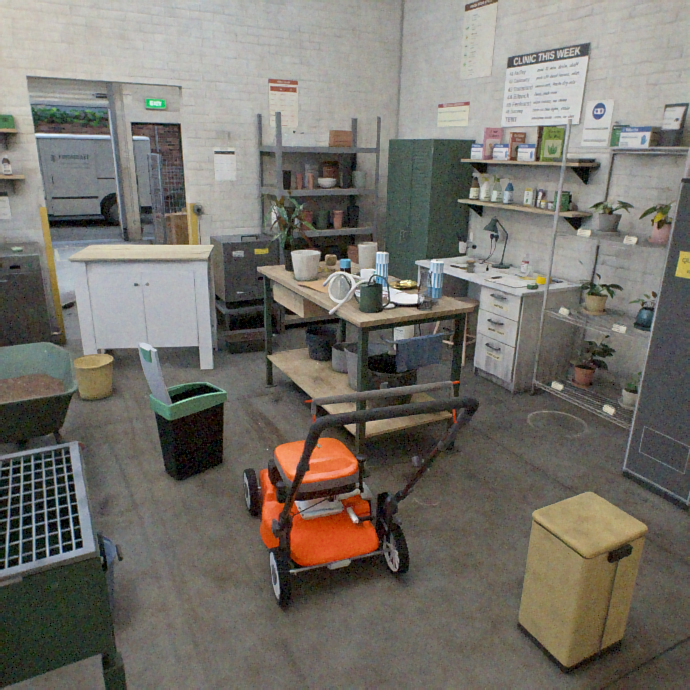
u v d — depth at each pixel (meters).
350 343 3.730
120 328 4.404
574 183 4.190
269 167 5.556
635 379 3.965
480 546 2.600
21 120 4.521
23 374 3.194
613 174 3.900
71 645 1.082
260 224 5.683
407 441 3.525
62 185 11.967
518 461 3.320
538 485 3.084
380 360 3.455
